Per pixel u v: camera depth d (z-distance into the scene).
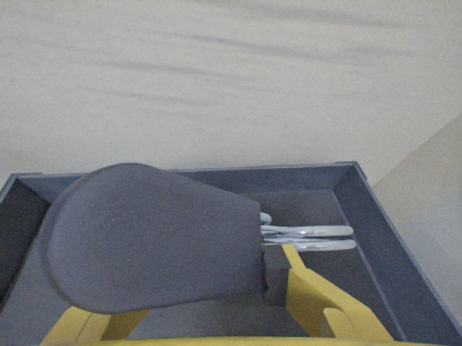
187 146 0.334
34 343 0.230
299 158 0.385
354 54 0.244
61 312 0.245
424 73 0.274
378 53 0.247
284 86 0.267
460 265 0.345
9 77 0.233
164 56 0.226
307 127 0.326
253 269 0.084
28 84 0.239
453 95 0.306
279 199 0.343
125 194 0.055
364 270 0.288
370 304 0.266
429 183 0.378
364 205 0.296
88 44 0.213
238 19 0.206
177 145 0.331
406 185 0.416
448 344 0.214
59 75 0.234
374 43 0.238
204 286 0.067
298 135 0.338
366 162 0.414
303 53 0.237
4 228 0.253
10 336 0.233
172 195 0.065
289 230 0.110
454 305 0.358
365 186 0.293
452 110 0.328
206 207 0.074
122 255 0.052
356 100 0.295
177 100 0.268
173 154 0.346
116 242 0.052
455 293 0.355
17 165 0.336
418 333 0.239
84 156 0.332
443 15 0.226
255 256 0.086
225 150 0.350
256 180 0.321
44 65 0.225
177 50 0.223
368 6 0.210
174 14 0.199
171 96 0.263
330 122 0.322
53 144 0.308
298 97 0.281
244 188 0.336
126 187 0.056
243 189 0.338
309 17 0.211
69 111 0.268
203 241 0.070
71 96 0.253
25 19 0.196
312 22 0.215
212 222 0.074
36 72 0.230
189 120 0.295
